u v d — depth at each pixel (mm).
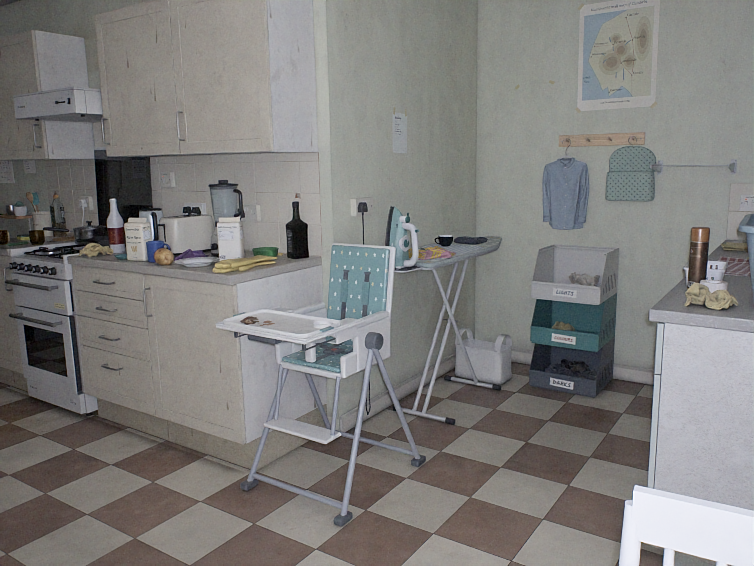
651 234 3715
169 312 2906
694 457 1911
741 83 3349
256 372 2791
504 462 2888
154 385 3055
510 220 4186
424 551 2239
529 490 2639
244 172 3295
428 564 2166
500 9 4000
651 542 913
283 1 2735
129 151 3292
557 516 2444
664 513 897
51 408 3632
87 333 3315
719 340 1822
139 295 3007
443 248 3308
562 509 2492
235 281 2643
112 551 2271
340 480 2750
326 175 3011
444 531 2358
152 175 3711
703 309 1894
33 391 3701
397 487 2683
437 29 3686
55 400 3576
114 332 3176
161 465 2917
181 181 3578
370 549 2256
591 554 2205
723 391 1838
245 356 2727
